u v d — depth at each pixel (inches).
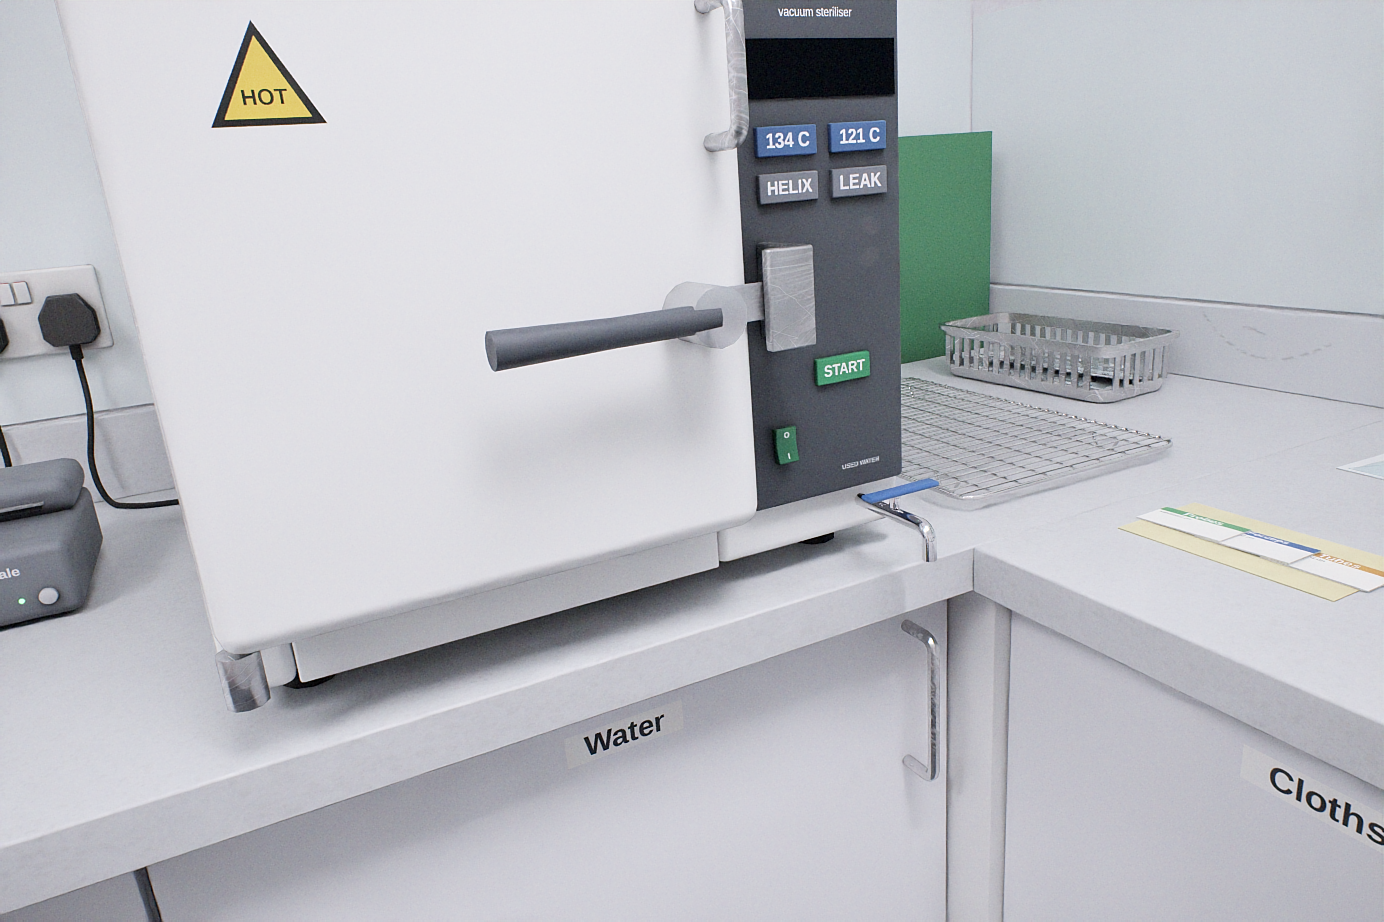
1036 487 32.41
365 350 17.99
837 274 24.61
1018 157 54.08
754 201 23.00
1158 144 46.15
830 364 24.97
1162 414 39.91
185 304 16.43
